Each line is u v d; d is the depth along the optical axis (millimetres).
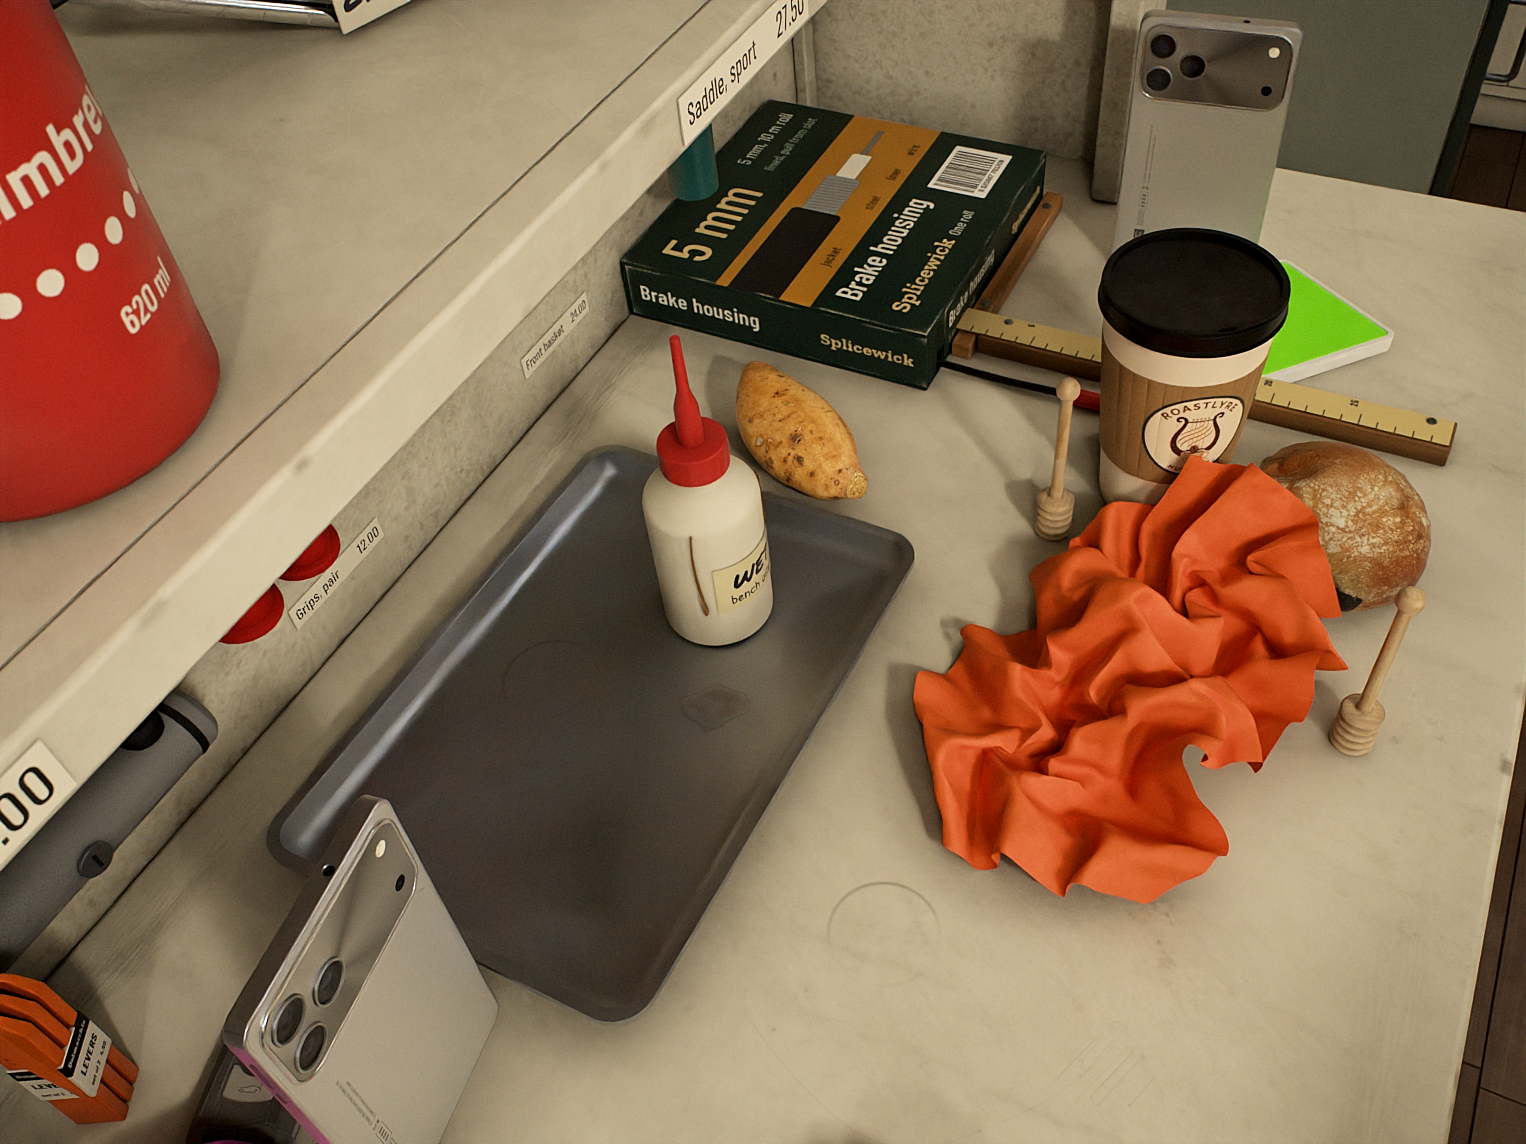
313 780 666
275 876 657
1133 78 829
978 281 891
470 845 656
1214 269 689
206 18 445
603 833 655
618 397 876
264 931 638
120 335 273
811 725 666
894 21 1007
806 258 886
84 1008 618
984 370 867
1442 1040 563
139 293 276
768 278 874
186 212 366
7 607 272
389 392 316
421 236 350
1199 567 704
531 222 350
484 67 408
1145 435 711
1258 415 813
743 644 726
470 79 404
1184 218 884
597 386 885
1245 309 661
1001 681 666
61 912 629
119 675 267
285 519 297
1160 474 728
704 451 646
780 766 651
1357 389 829
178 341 290
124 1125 580
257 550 292
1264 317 652
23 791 253
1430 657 692
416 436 764
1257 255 692
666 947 611
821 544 768
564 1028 595
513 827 661
